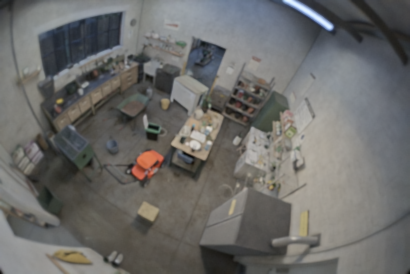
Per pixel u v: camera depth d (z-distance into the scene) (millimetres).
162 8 3661
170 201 2968
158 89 5244
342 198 1061
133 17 3721
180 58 4825
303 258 1058
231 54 4220
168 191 3104
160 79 4886
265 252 1418
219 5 3245
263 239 1448
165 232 2496
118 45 4166
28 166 1719
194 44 9747
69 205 2052
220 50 11391
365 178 857
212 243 1919
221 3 3185
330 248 816
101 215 2255
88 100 3233
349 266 466
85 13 2028
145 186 2977
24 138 1784
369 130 979
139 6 3575
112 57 4036
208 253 2408
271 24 3182
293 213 1745
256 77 4407
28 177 1708
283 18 2925
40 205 1409
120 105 3564
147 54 5046
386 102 743
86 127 3399
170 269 1999
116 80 4023
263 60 4004
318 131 2028
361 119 1145
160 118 4445
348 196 990
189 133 3001
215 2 3205
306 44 3150
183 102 4745
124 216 2435
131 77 4710
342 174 1217
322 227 1114
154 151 3502
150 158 3038
